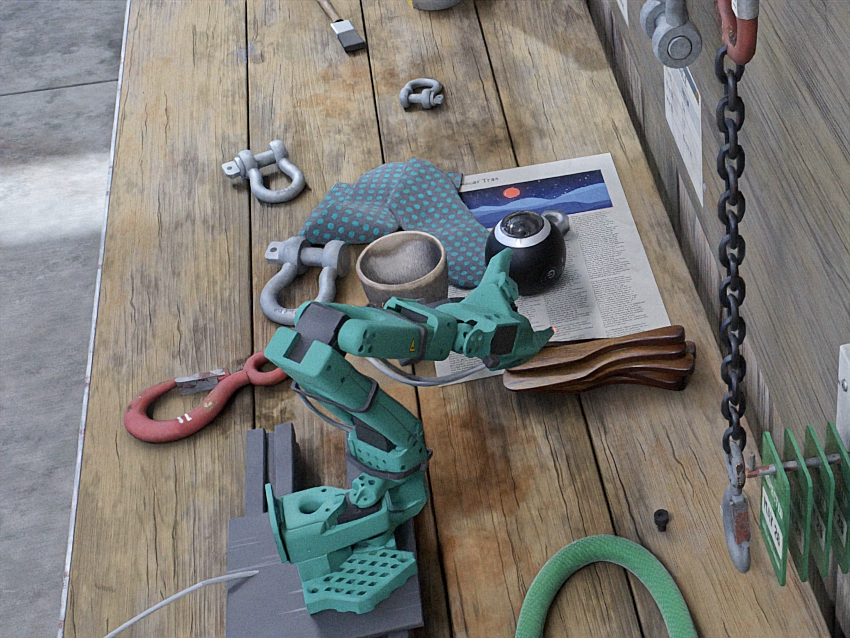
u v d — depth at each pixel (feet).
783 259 3.418
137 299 4.727
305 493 3.592
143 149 5.388
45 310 9.090
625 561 3.896
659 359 4.422
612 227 5.119
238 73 5.825
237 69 5.848
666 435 4.335
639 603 3.848
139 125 5.510
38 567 7.528
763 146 3.421
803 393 3.452
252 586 3.655
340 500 3.573
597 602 3.845
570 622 3.792
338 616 3.594
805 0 2.865
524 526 4.038
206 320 4.659
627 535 4.028
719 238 4.133
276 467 3.998
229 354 4.539
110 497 4.066
